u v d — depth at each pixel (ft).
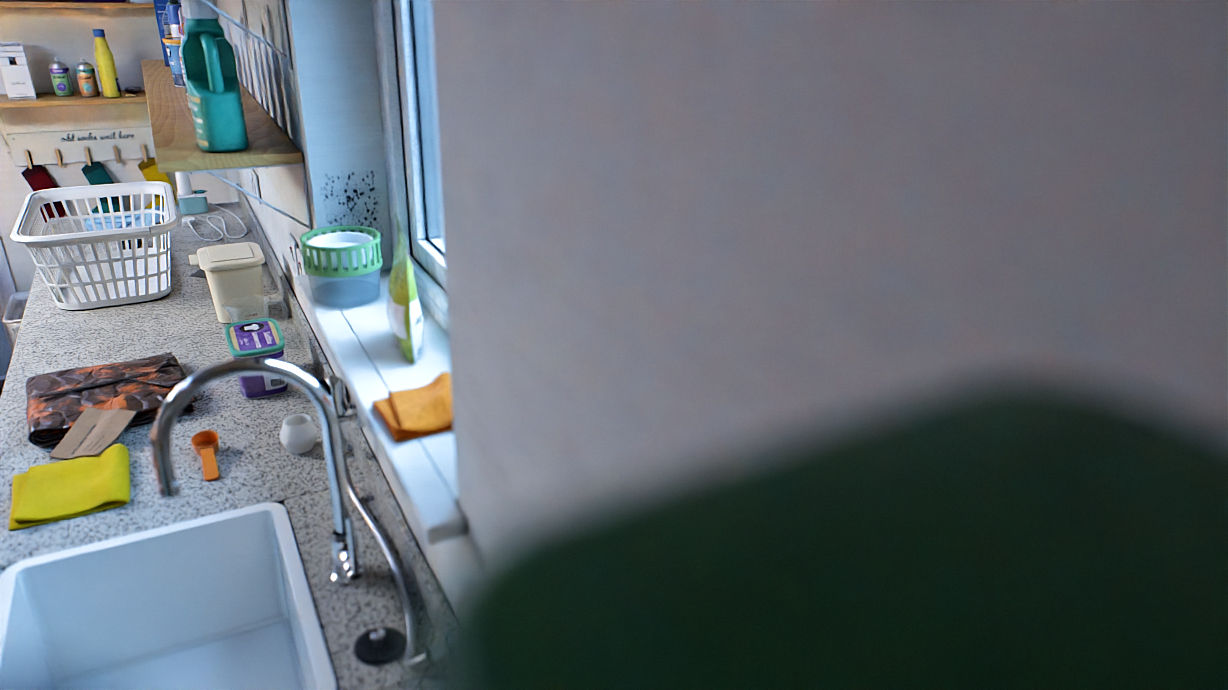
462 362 2.811
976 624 0.357
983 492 0.449
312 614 3.882
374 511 4.642
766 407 1.309
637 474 1.762
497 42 2.037
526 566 0.398
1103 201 0.778
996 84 0.855
